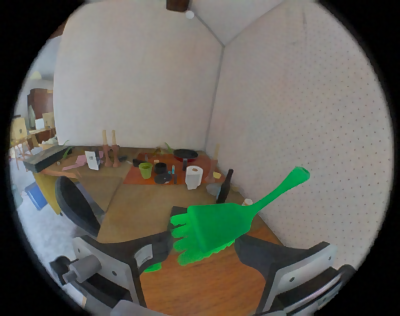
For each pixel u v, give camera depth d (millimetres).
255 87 570
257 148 587
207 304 135
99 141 923
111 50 573
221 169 985
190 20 652
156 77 880
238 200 614
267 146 517
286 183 124
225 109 936
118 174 611
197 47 841
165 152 1129
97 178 508
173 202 521
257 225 440
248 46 554
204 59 926
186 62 895
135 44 639
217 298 153
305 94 291
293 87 338
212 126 1205
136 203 451
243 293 162
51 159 397
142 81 851
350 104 132
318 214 234
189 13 532
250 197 613
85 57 476
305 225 271
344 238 111
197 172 661
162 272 211
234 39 697
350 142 152
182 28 688
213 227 77
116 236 270
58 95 487
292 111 366
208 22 664
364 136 103
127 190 511
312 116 281
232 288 182
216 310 117
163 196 545
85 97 673
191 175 630
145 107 976
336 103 180
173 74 918
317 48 167
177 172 799
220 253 305
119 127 959
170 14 559
